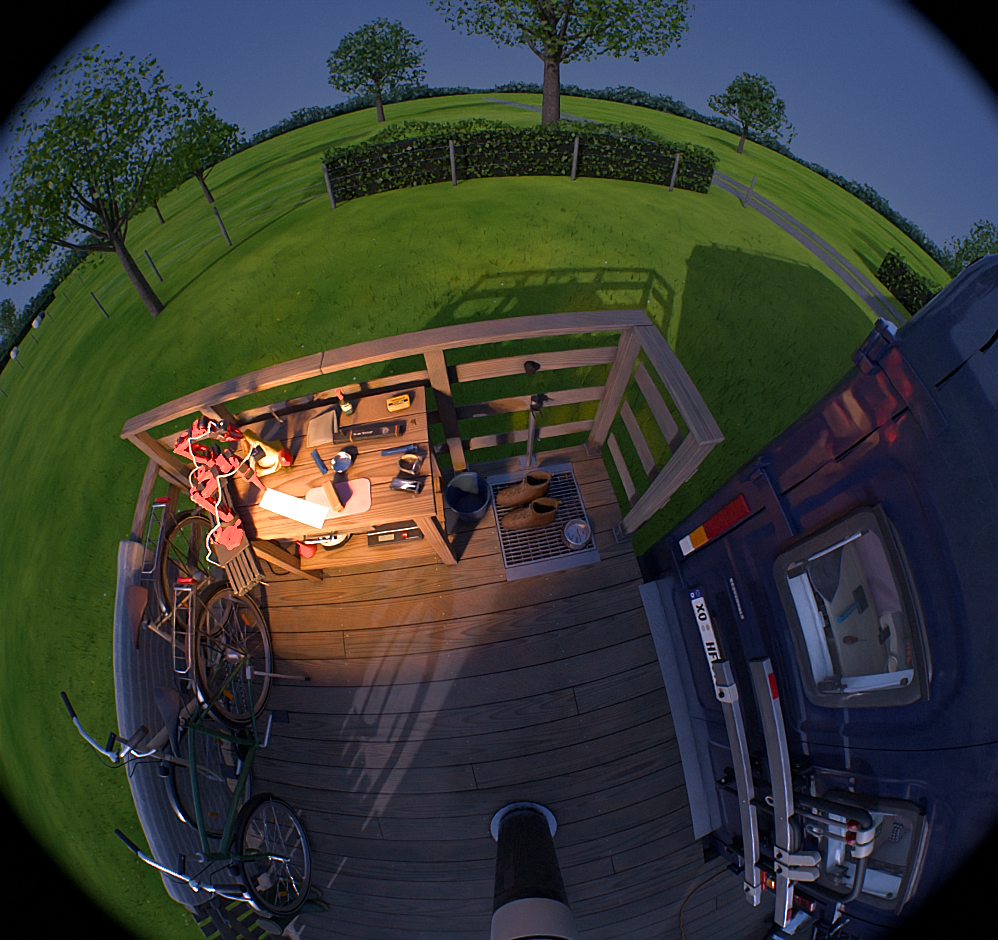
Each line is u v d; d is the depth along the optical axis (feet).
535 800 3.696
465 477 5.951
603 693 4.630
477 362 4.489
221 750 3.278
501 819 3.464
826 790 1.336
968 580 0.710
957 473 0.875
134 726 1.847
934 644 0.872
